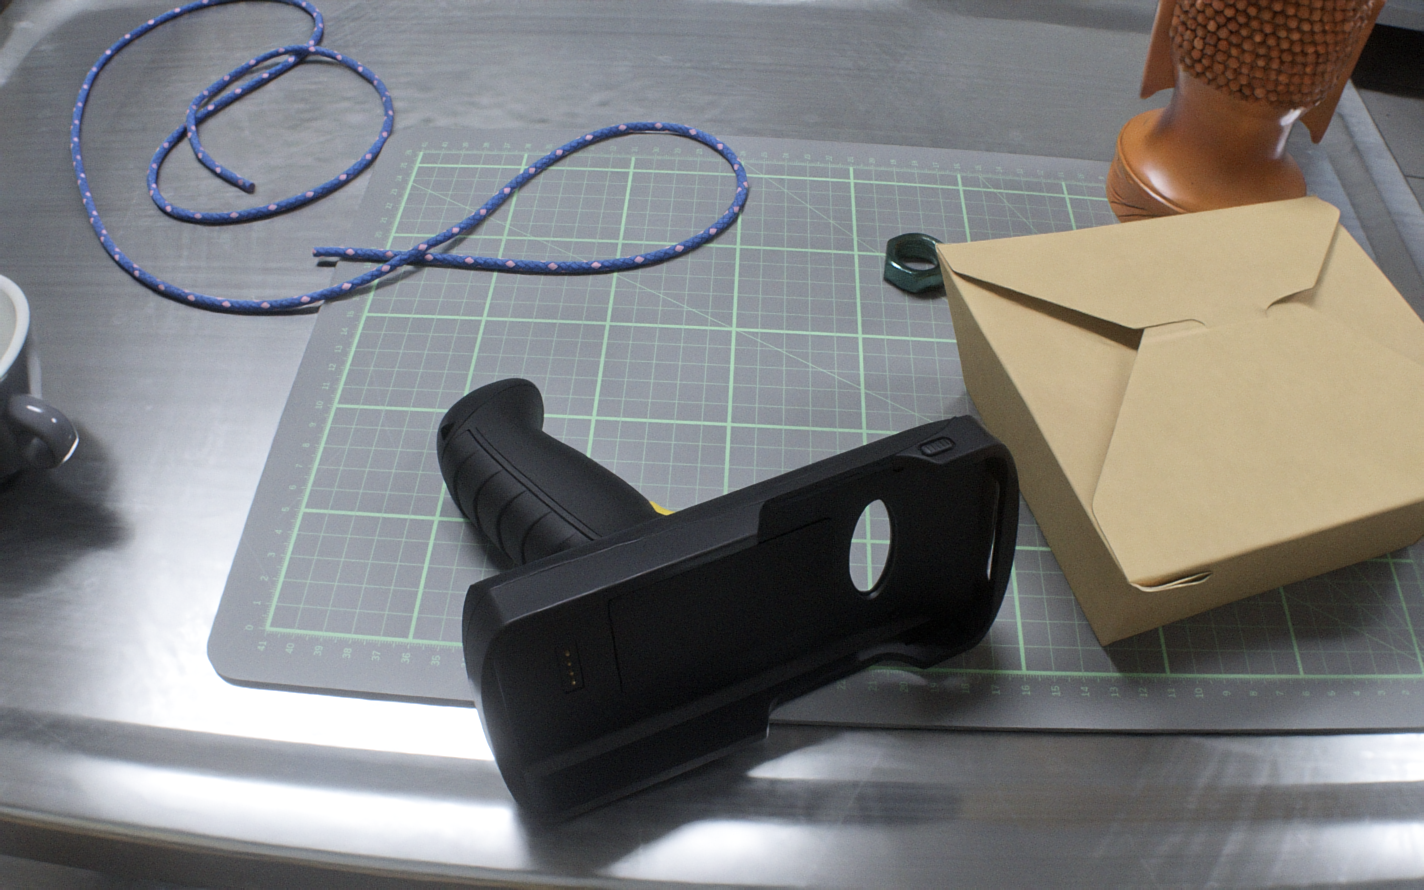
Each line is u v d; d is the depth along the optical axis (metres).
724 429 0.458
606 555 0.317
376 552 0.420
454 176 0.554
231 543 0.424
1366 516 0.358
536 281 0.508
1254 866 0.344
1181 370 0.393
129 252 0.526
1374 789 0.364
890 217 0.538
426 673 0.389
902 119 0.593
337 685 0.386
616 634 0.344
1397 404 0.387
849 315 0.498
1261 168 0.498
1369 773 0.369
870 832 0.354
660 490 0.439
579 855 0.348
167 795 0.355
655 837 0.352
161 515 0.432
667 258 0.518
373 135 0.581
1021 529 0.430
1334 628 0.402
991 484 0.369
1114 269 0.426
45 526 0.427
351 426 0.456
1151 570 0.345
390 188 0.549
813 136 0.582
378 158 0.563
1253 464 0.369
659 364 0.479
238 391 0.471
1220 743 0.378
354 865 0.345
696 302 0.501
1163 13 0.476
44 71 0.630
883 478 0.357
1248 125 0.482
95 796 0.353
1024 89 0.614
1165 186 0.512
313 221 0.538
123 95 0.610
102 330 0.494
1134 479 0.364
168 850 0.350
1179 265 0.428
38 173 0.567
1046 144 0.583
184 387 0.473
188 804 0.353
